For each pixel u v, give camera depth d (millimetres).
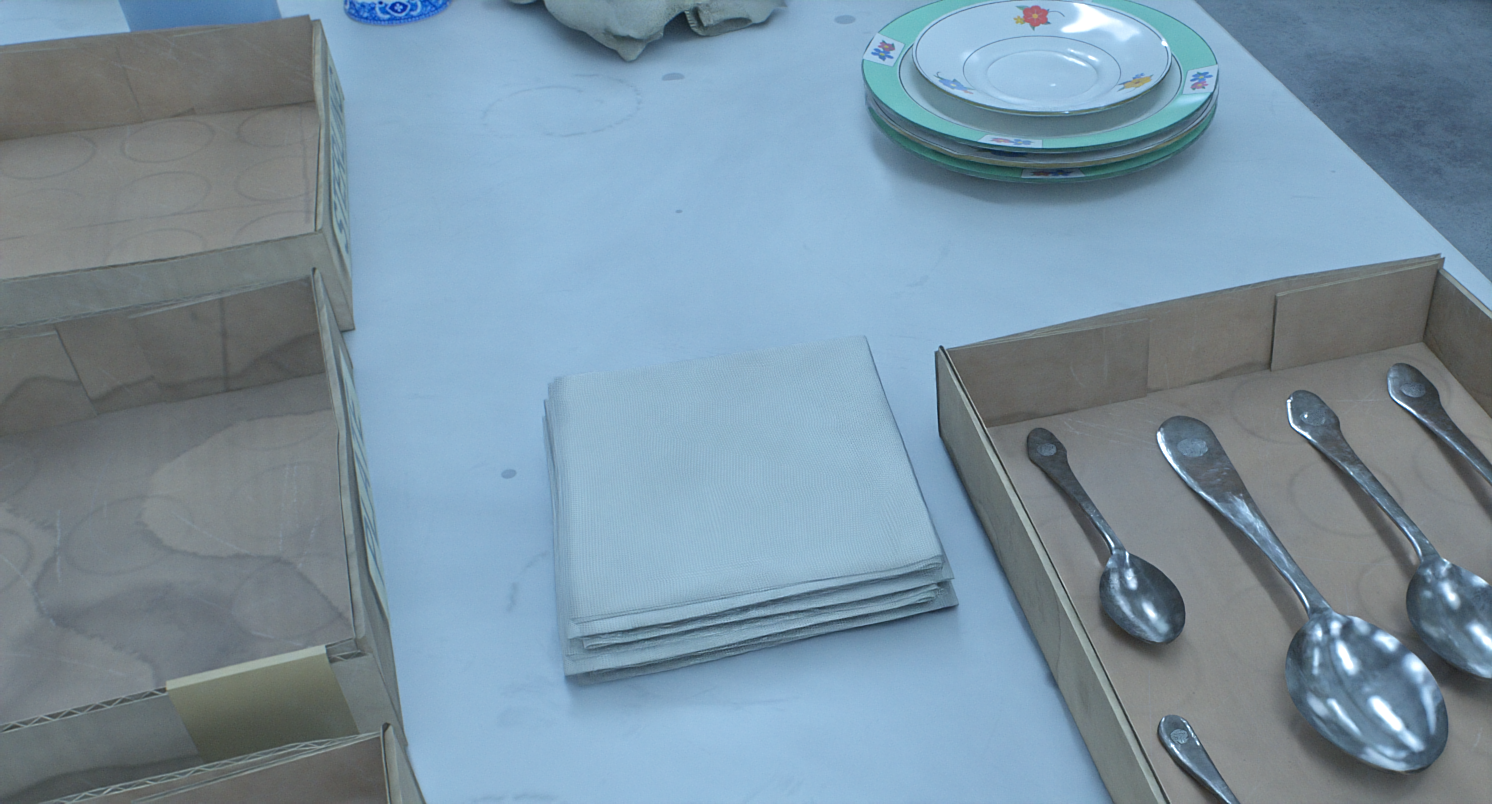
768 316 772
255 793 500
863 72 880
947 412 678
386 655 573
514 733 574
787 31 1004
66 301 699
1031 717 586
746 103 932
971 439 645
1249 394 728
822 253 815
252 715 531
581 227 828
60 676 585
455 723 577
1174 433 700
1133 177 879
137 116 888
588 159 880
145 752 525
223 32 875
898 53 908
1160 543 651
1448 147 2451
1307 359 743
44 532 641
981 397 693
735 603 590
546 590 629
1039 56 921
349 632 604
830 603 600
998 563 646
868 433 666
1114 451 695
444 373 732
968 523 664
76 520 647
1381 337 750
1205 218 848
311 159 865
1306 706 574
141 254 792
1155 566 641
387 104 921
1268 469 688
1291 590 633
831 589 605
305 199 834
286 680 527
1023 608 621
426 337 753
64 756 513
